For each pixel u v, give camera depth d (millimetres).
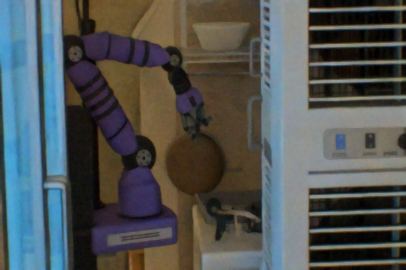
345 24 2572
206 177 3866
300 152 2424
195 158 3854
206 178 3867
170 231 3080
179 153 3856
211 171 3859
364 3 2443
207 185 3872
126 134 3048
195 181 3873
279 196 2481
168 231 3077
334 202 2827
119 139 3047
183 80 3119
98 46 2991
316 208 2574
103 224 3024
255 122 3928
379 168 2441
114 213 3154
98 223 3038
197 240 3369
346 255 2736
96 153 3209
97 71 3009
